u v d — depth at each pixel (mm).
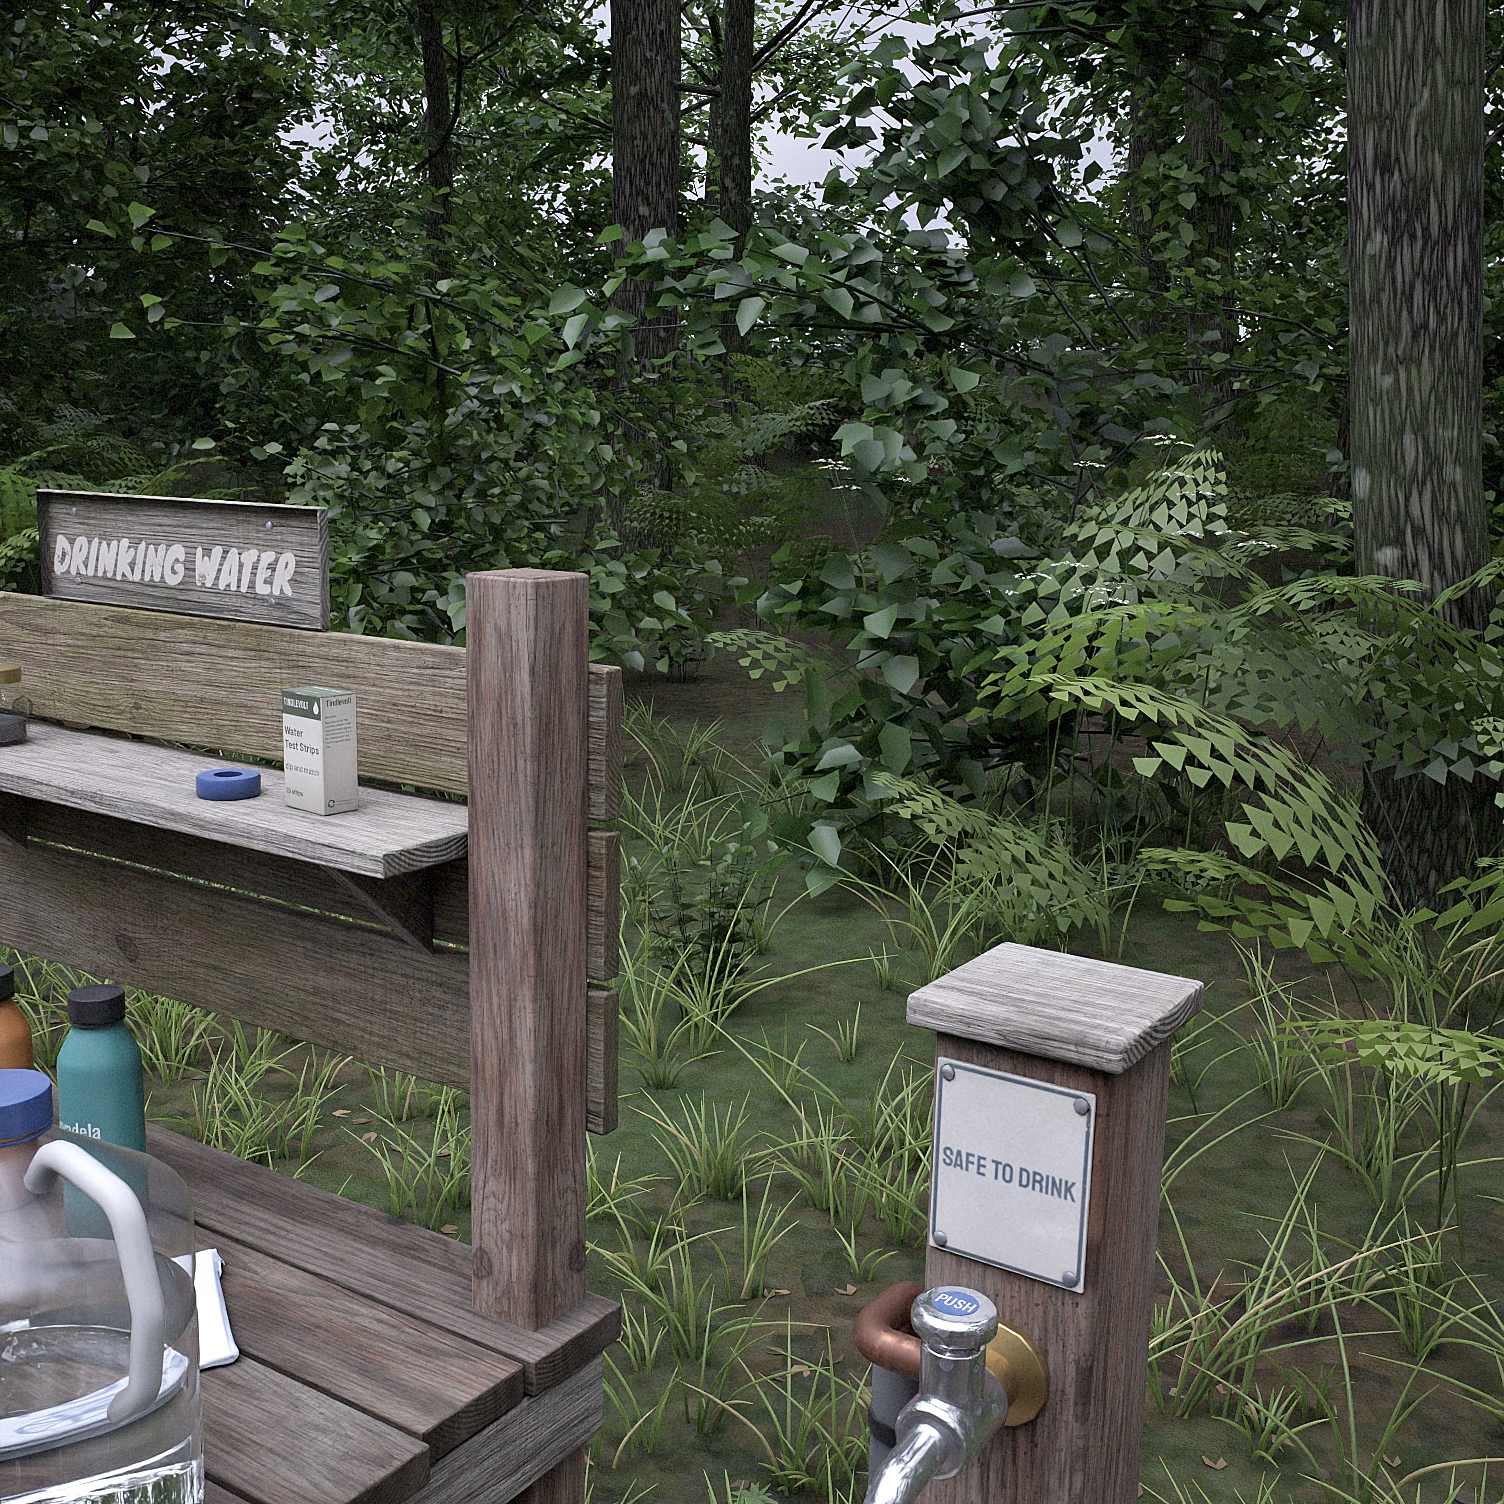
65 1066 1468
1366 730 4446
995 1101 878
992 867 3489
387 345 5600
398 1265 1472
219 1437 1217
